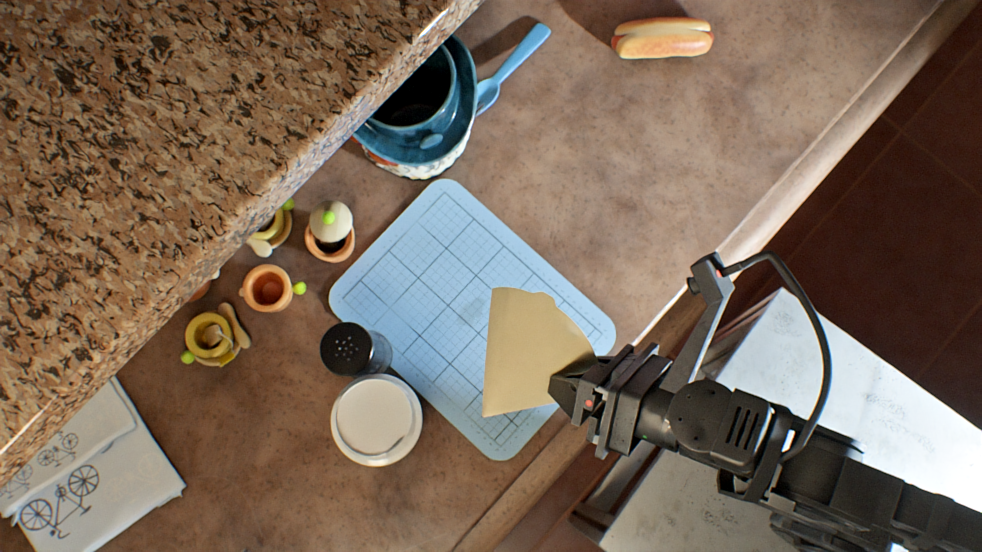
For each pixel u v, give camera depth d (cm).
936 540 77.1
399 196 122.5
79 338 67.7
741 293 182.1
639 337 119.2
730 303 181.8
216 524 114.9
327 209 116.1
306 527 114.8
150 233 69.2
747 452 74.3
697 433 76.6
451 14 74.0
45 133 70.6
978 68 190.6
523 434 116.6
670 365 88.8
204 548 114.4
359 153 123.6
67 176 70.0
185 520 115.0
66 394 67.5
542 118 124.5
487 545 125.1
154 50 71.8
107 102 71.0
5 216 69.4
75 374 67.3
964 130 188.2
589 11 127.3
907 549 93.9
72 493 115.0
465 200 122.1
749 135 124.0
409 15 72.3
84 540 113.5
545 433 116.9
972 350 180.0
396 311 119.4
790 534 106.6
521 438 116.5
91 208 69.5
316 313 119.7
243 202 69.6
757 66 125.8
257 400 117.7
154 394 117.8
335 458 116.3
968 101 189.3
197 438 116.8
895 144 187.7
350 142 123.9
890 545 95.7
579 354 87.9
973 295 182.0
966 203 185.4
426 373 118.0
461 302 119.7
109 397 116.0
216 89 71.2
